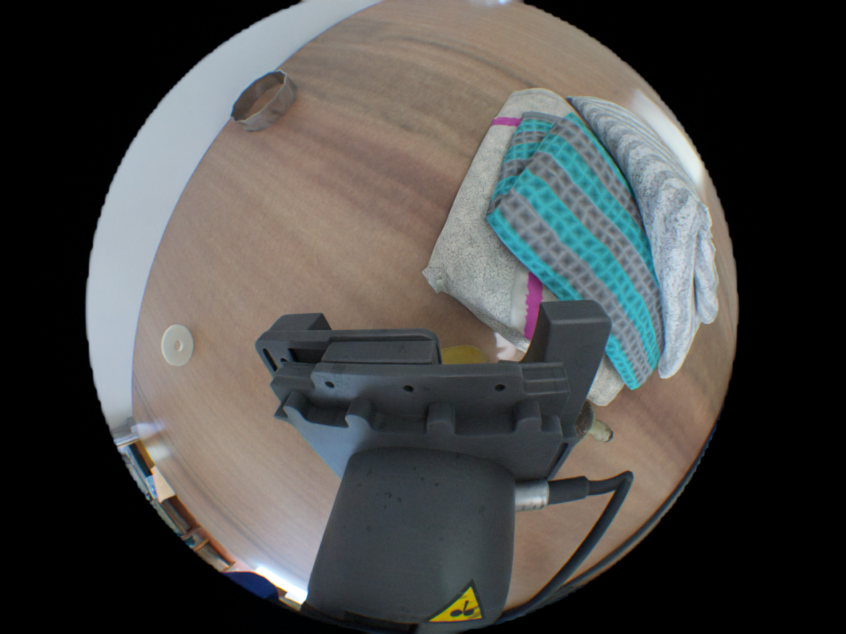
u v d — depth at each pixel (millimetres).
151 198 202
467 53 187
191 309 245
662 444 167
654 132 145
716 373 148
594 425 167
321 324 86
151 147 148
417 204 202
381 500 52
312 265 217
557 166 114
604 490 57
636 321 127
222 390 240
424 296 203
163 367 263
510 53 180
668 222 85
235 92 206
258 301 227
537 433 53
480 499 52
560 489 62
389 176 204
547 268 132
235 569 1378
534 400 54
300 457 226
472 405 58
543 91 155
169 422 269
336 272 213
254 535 253
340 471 85
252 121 202
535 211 121
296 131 218
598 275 123
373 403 64
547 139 117
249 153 228
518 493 65
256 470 239
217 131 233
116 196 129
